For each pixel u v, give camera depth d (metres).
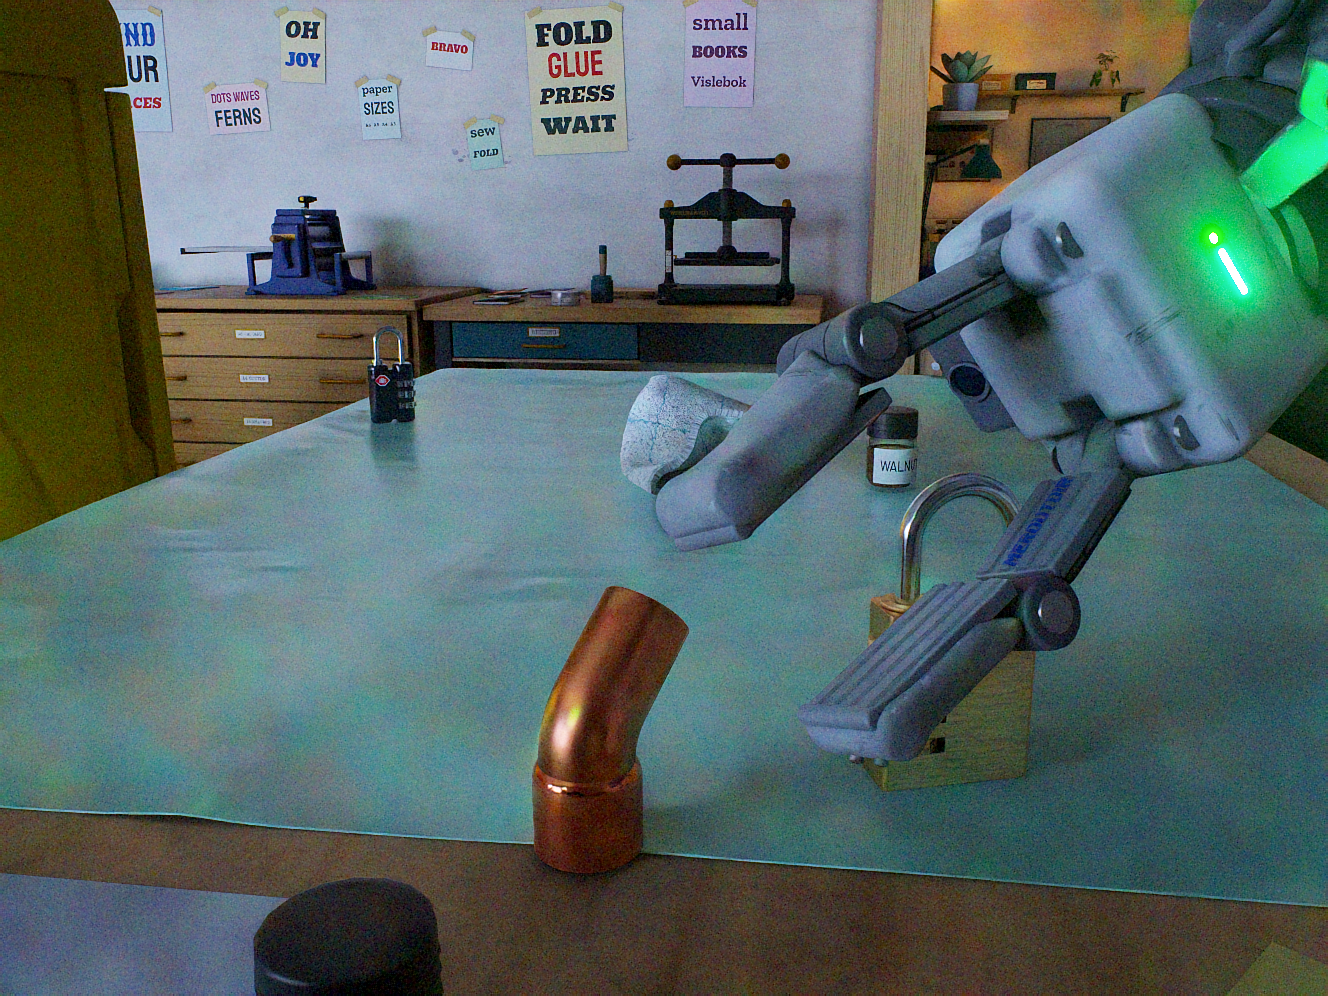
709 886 0.248
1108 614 0.412
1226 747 0.310
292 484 0.611
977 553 0.486
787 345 0.231
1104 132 0.249
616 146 3.503
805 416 0.205
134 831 0.271
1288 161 0.230
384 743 0.314
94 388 1.551
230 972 0.220
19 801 0.284
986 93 5.878
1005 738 0.288
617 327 3.108
